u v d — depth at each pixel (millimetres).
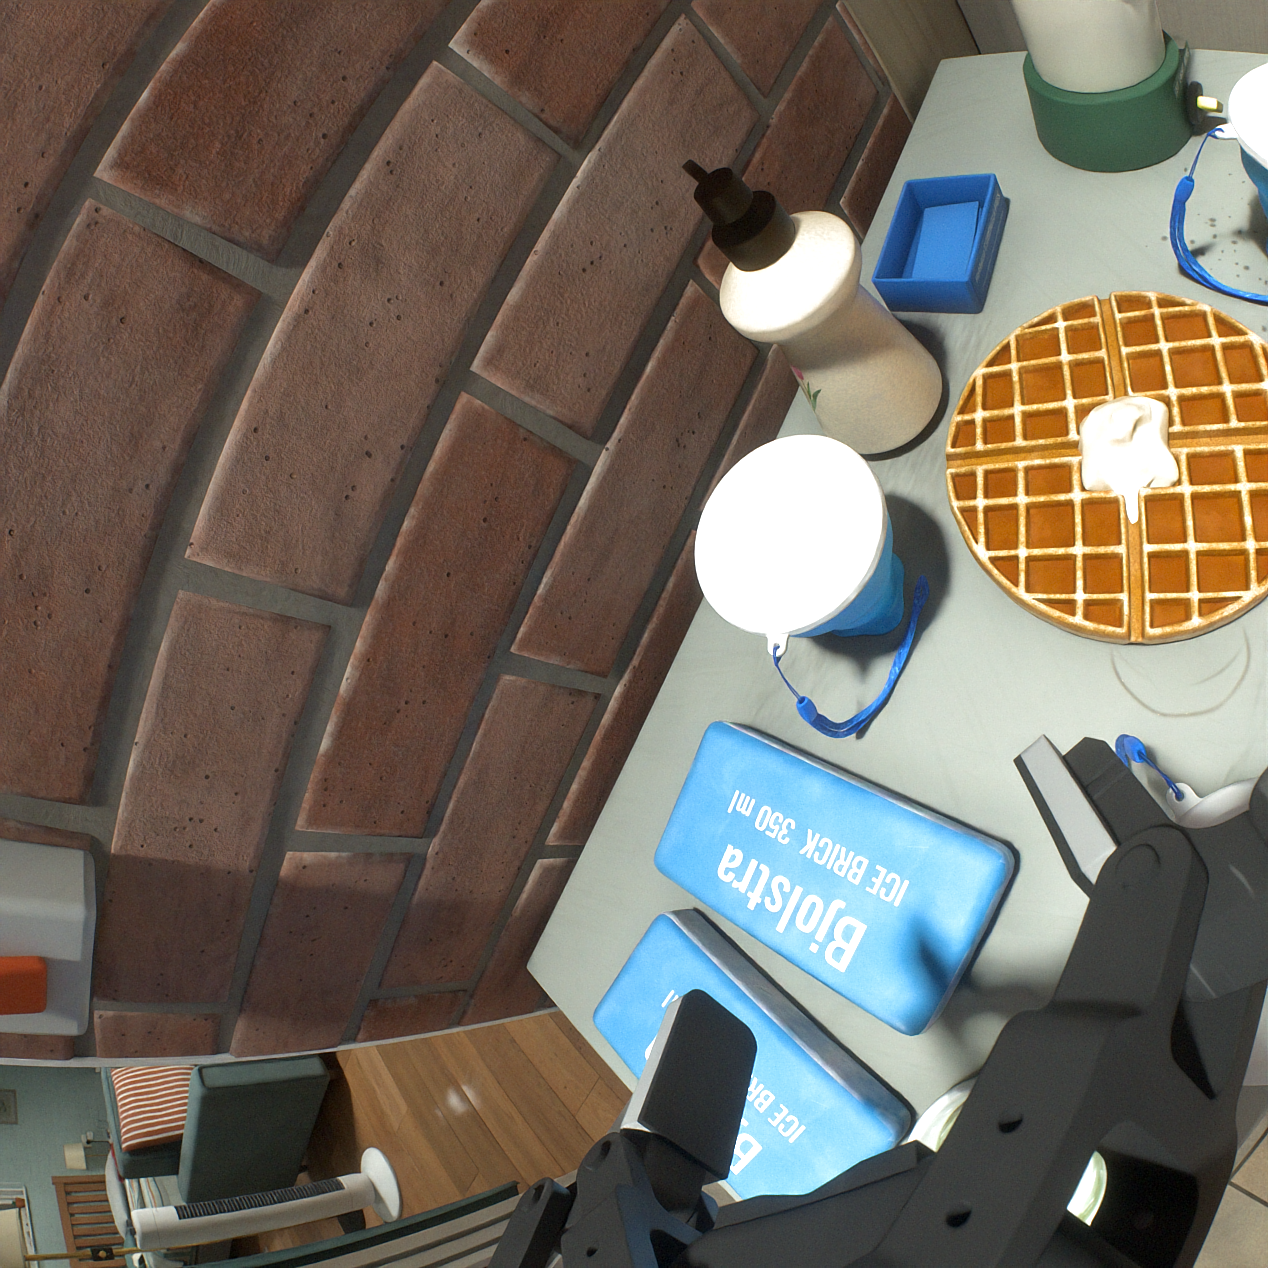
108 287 162
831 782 276
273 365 211
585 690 385
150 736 225
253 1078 1770
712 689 371
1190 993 50
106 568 195
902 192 322
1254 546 187
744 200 210
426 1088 1705
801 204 349
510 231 249
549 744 379
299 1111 1903
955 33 379
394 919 350
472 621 313
